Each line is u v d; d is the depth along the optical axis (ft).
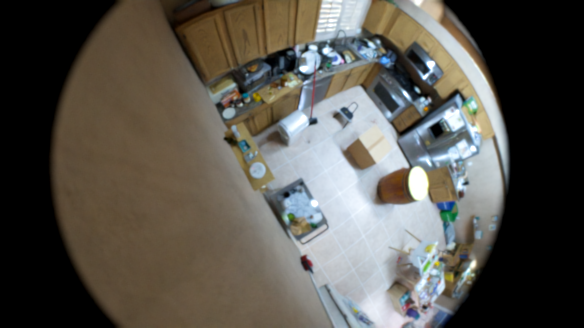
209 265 0.569
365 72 8.415
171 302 0.250
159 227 0.422
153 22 1.064
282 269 1.749
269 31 4.177
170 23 2.584
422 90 6.761
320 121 9.477
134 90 0.552
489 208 2.954
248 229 1.542
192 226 0.645
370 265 7.321
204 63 4.116
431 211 7.930
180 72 1.976
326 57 6.908
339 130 9.338
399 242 7.568
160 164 0.630
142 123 0.578
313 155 8.953
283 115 8.642
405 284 6.648
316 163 8.843
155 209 0.452
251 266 0.992
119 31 0.342
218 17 2.828
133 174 0.406
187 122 1.392
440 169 6.443
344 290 6.980
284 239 4.122
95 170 0.222
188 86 2.216
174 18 2.565
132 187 0.375
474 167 4.413
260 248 1.506
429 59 4.340
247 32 3.845
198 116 2.039
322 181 8.603
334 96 9.964
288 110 8.405
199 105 2.521
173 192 0.640
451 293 3.706
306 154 8.966
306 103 8.638
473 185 4.665
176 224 0.533
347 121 9.075
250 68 5.838
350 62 7.126
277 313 0.753
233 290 0.585
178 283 0.335
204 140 1.765
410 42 4.852
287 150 9.022
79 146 0.167
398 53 6.788
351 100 9.919
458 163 5.247
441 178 6.545
